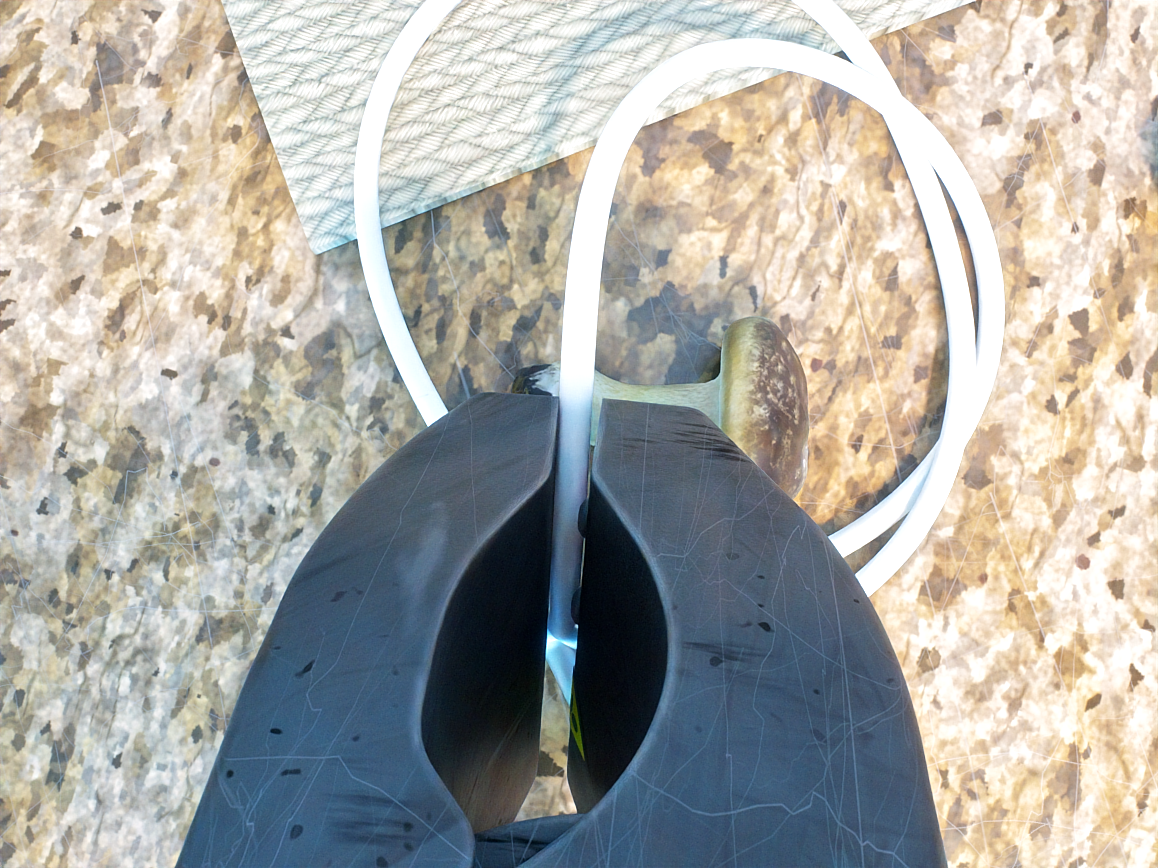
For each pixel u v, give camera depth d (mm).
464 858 77
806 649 96
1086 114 205
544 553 130
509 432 131
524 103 206
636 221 206
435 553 105
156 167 211
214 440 205
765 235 205
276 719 85
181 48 214
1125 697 194
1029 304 202
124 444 206
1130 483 198
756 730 87
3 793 200
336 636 93
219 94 212
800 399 176
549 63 206
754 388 171
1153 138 204
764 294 204
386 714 87
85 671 202
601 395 187
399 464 121
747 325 178
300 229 209
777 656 95
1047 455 199
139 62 214
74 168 212
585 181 150
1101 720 193
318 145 207
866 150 206
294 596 98
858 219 205
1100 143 204
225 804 79
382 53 208
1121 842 191
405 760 83
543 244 207
